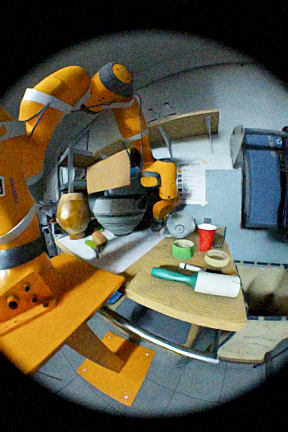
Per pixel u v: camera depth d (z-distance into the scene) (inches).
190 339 17.17
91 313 5.71
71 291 7.42
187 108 20.04
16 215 4.21
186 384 8.39
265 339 6.76
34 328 2.94
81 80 3.82
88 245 18.92
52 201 87.41
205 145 21.50
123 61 13.82
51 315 4.50
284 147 7.15
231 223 22.88
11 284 3.27
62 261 12.23
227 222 23.37
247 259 21.77
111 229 23.72
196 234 25.17
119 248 19.38
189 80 15.65
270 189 12.20
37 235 6.19
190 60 11.19
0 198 2.99
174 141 25.03
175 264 13.79
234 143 14.86
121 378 10.44
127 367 13.84
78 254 16.55
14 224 4.10
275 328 5.69
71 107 5.57
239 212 21.33
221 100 14.74
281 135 6.28
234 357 10.34
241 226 21.63
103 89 5.64
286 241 15.12
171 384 9.00
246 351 9.29
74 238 23.37
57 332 3.47
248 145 12.32
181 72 14.66
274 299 14.16
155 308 8.26
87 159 36.80
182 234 20.77
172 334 19.11
